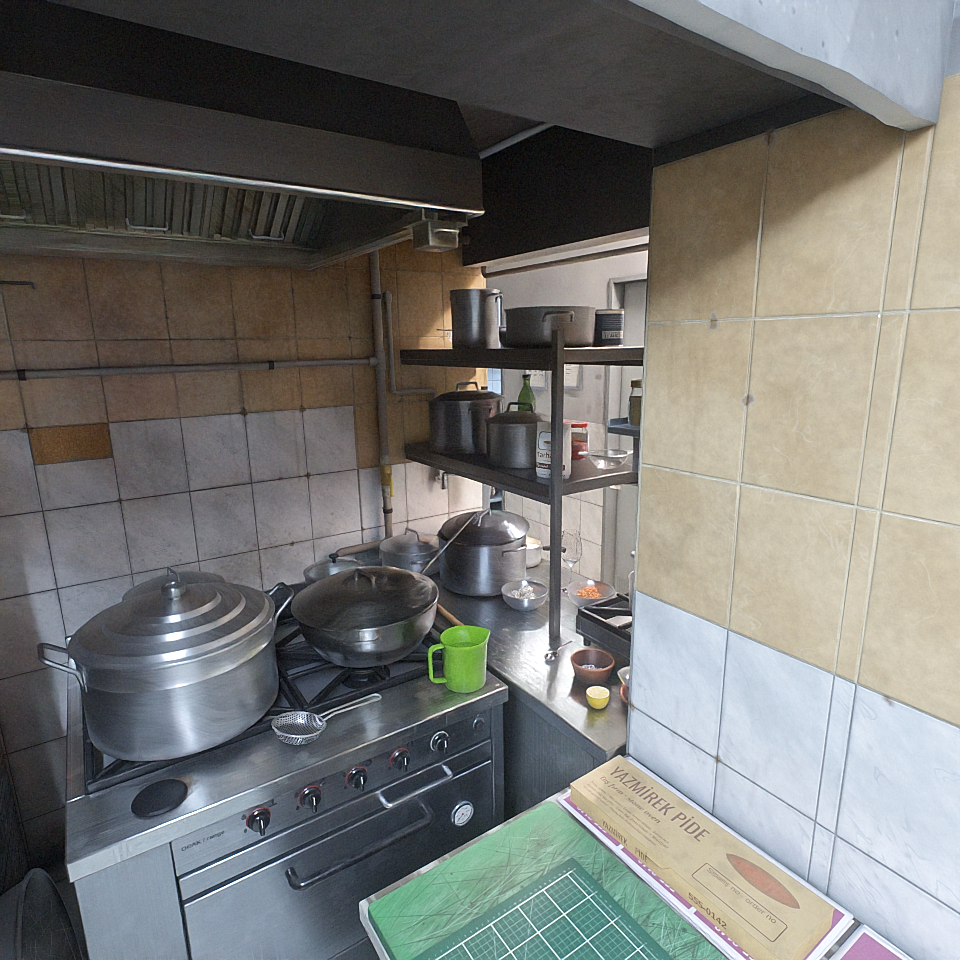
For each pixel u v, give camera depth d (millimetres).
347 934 1467
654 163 1037
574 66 720
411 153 1163
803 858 982
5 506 1826
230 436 2153
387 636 1569
